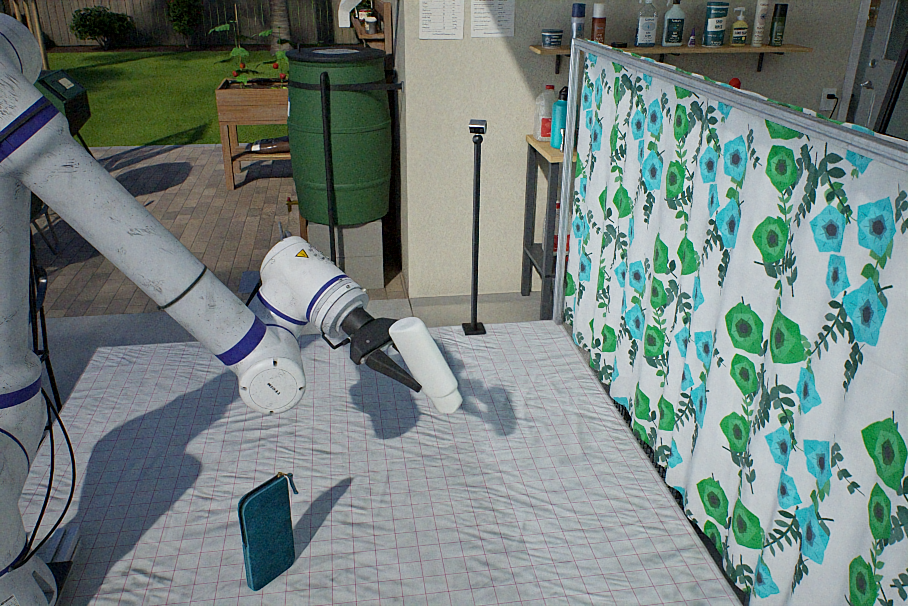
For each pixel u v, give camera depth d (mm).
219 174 6651
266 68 12710
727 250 1299
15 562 1138
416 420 1782
